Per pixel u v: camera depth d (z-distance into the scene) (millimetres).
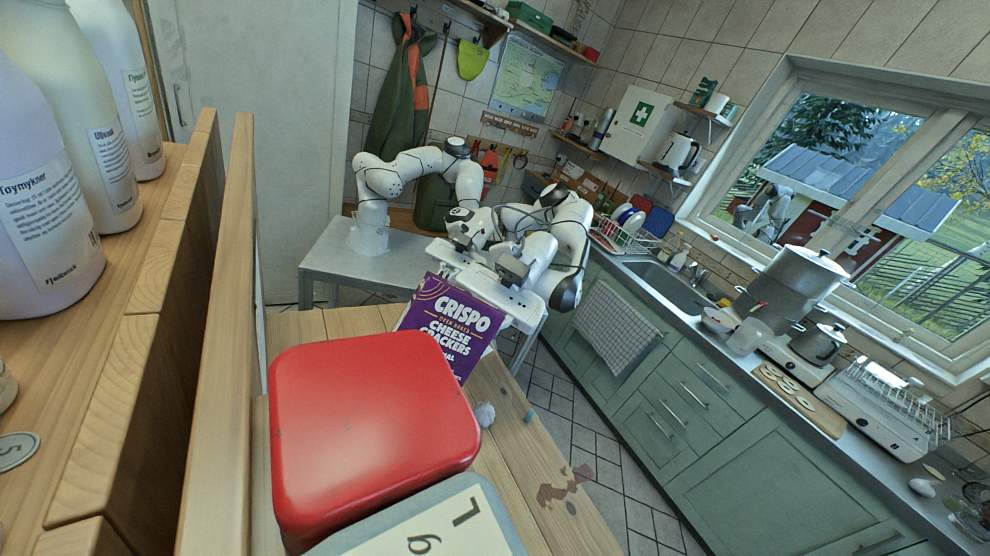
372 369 217
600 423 2030
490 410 761
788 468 1259
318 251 1278
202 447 164
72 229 262
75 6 329
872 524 1085
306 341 797
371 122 1988
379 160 1219
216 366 199
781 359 1456
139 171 424
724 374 1418
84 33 336
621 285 1817
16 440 196
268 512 187
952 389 1286
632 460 1885
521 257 699
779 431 1270
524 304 665
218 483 155
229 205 334
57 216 246
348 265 1271
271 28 1207
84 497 140
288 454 161
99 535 135
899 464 1166
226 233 298
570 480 736
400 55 1798
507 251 687
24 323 250
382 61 1874
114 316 278
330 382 199
